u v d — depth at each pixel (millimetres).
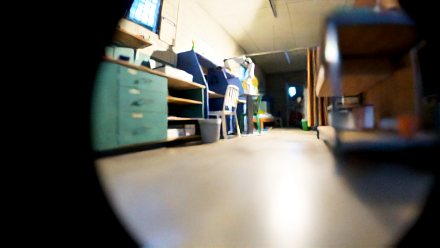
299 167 856
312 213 417
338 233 326
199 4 2895
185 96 2286
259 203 482
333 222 369
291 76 7610
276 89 7803
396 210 382
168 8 2191
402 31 726
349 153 1161
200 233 336
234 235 335
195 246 292
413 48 855
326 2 2977
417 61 904
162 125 1533
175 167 878
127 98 1178
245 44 4844
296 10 3271
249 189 589
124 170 774
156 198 493
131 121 1214
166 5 2143
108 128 1020
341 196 504
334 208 434
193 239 314
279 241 314
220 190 580
